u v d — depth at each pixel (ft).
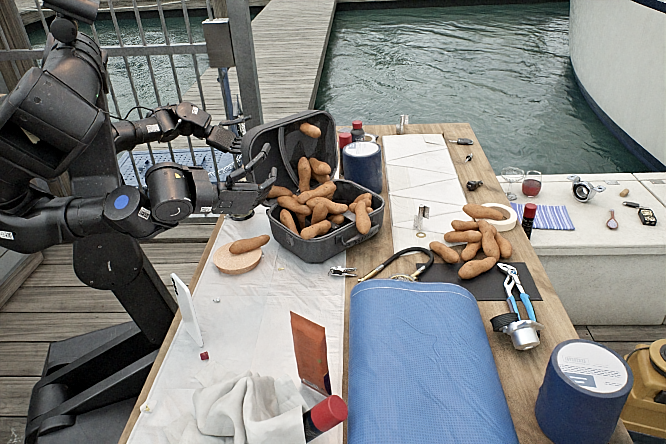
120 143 4.925
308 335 2.736
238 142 5.626
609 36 15.544
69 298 7.901
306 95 16.009
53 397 4.762
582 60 18.234
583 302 6.674
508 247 4.085
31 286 8.210
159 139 5.295
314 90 17.872
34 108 2.683
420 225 4.502
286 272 4.117
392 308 3.232
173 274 3.284
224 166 10.432
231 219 4.864
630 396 4.926
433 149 5.971
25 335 7.232
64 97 2.779
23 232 3.096
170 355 3.394
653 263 6.269
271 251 4.380
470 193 5.101
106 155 3.633
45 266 8.663
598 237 6.177
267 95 16.185
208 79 18.058
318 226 4.019
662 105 12.675
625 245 6.049
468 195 5.068
